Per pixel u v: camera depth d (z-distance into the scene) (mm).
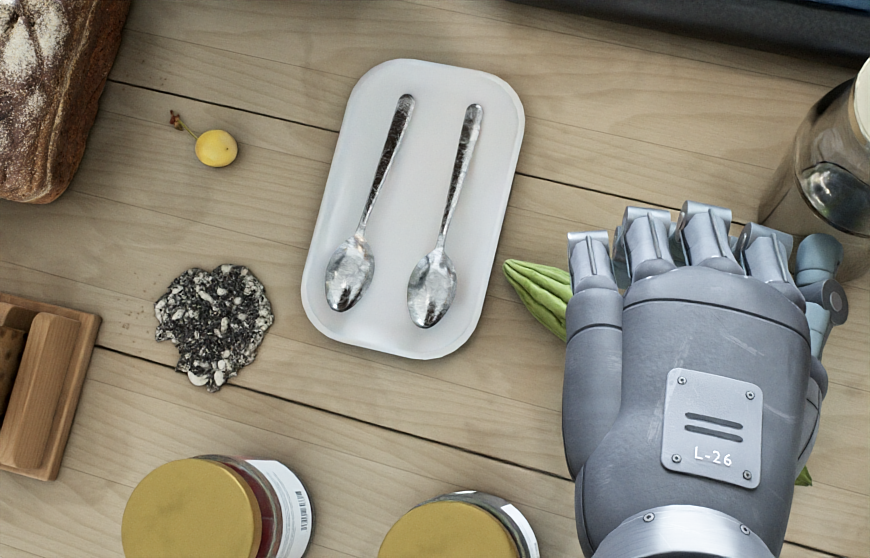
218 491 513
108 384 638
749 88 605
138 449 628
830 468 566
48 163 612
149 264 646
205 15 666
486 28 636
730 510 355
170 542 513
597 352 393
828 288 446
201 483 515
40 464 623
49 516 630
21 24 577
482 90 622
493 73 630
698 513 341
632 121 613
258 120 649
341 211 625
